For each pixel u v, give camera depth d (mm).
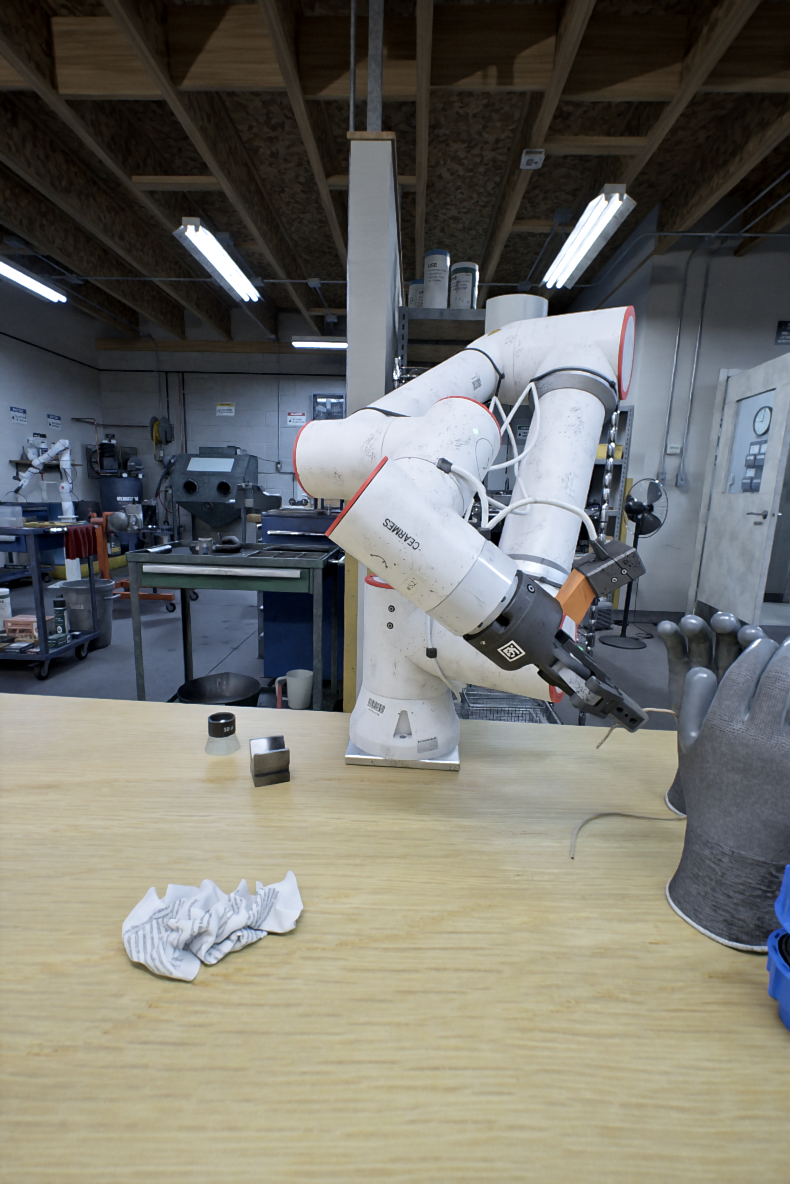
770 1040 339
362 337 1701
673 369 4235
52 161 3509
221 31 2495
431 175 3848
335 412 7231
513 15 2433
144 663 3208
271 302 6526
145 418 7201
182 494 6708
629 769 668
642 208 4206
